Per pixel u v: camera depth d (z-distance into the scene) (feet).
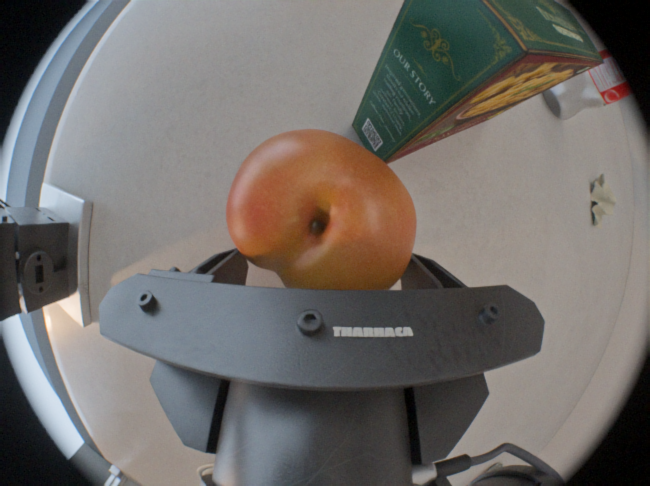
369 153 0.296
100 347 0.488
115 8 1.875
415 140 0.304
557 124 0.517
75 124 0.406
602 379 0.618
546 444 0.803
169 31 0.409
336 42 0.458
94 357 0.489
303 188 0.251
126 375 0.503
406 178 0.502
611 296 0.655
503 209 0.525
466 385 0.176
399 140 0.329
